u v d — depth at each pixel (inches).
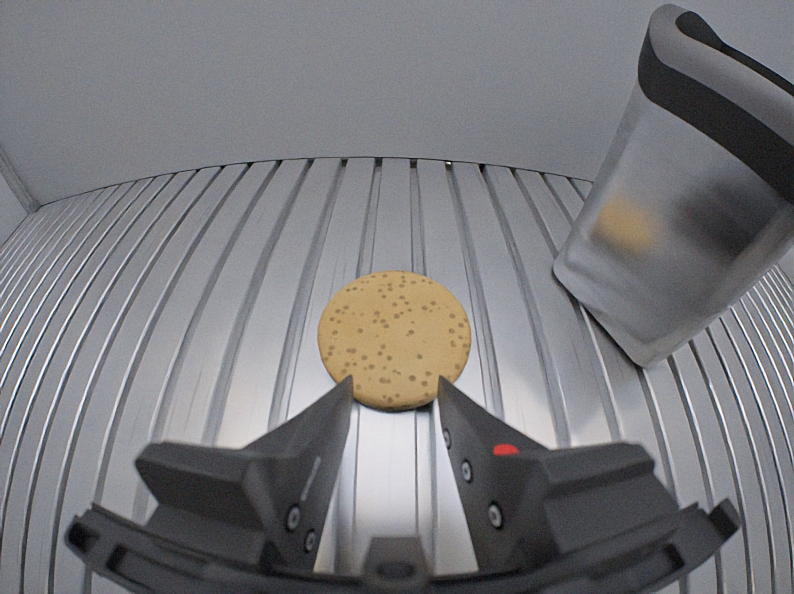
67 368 5.56
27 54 4.17
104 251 8.56
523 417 5.96
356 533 4.46
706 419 5.60
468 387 6.38
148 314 6.99
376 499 4.89
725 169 3.14
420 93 10.16
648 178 4.69
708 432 5.36
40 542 2.42
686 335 5.14
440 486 5.08
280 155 12.17
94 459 4.31
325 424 3.27
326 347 6.10
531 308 8.19
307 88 9.79
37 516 2.80
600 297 7.09
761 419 5.29
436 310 6.73
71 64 5.93
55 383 5.15
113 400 5.32
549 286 8.31
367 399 5.56
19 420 4.09
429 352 6.08
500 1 7.00
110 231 9.32
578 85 9.20
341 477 5.49
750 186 2.81
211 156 11.75
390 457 5.41
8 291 6.89
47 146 8.58
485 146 11.97
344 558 4.46
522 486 2.01
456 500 4.91
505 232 10.42
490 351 7.14
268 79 9.28
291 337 7.23
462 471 3.39
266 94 9.79
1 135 6.42
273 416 5.85
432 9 7.46
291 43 8.24
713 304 4.26
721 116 2.73
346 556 4.49
